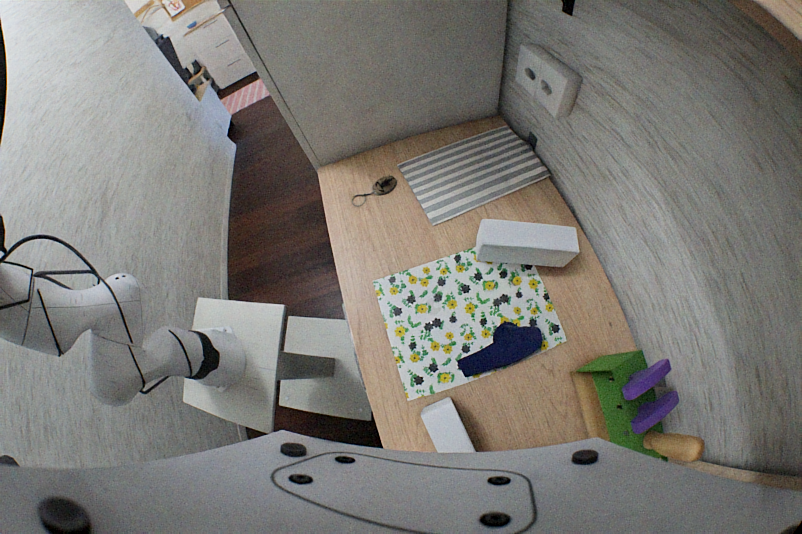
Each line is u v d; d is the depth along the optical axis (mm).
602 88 282
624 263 373
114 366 276
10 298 109
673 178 221
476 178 542
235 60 2608
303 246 1583
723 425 131
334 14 332
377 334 456
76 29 394
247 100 2550
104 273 705
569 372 367
